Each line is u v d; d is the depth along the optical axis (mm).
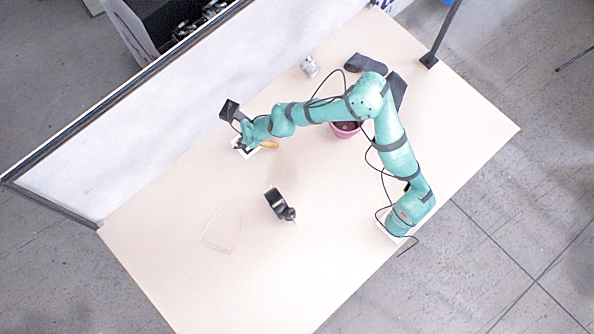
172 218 1737
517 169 2540
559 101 2667
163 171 1795
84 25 2840
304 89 1903
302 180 1781
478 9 2865
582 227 2438
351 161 1805
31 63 2759
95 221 1706
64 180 1382
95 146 1368
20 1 2897
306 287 1657
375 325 2290
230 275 1671
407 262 2385
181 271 1676
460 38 2801
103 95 2691
